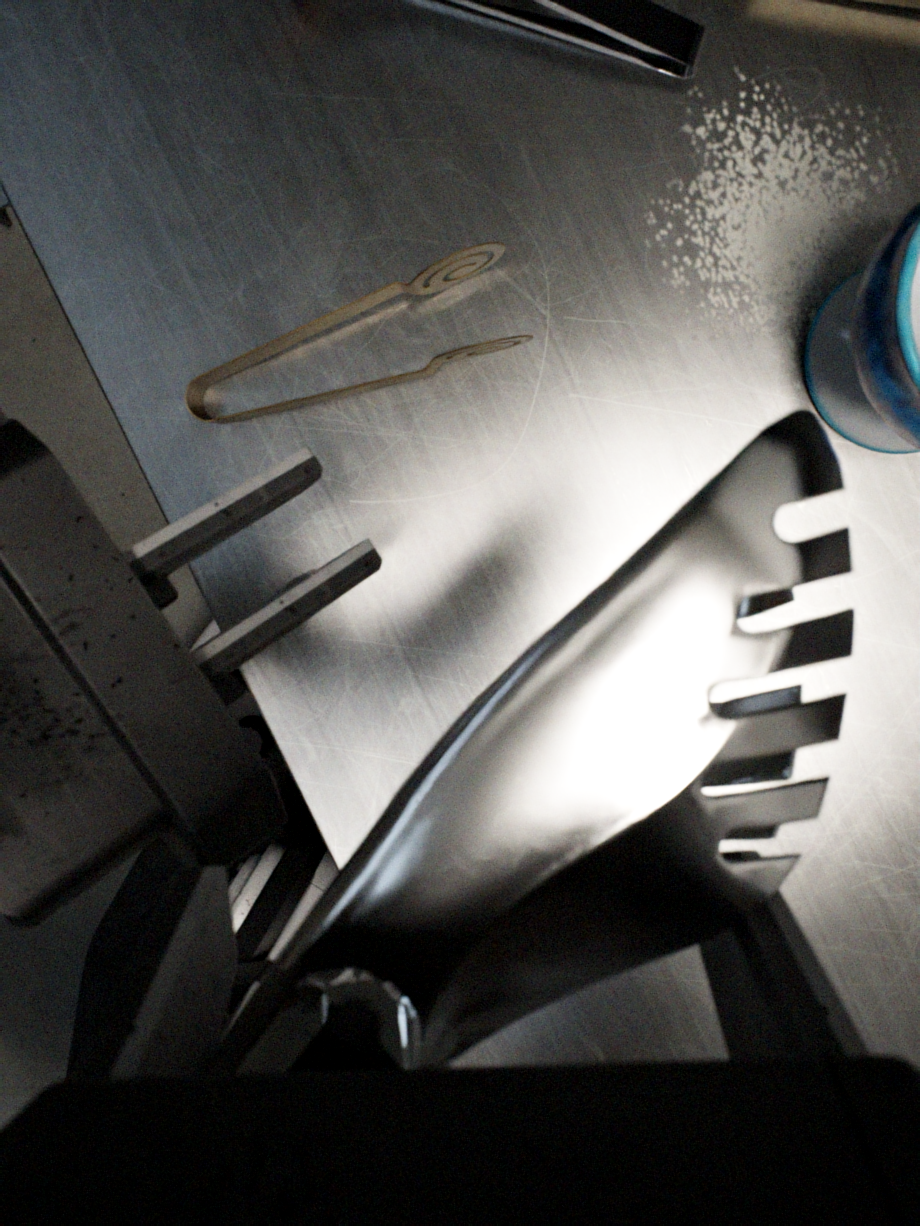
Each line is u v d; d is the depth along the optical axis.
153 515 1.366
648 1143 0.103
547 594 0.494
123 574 0.241
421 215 0.479
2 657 0.230
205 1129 0.106
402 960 0.151
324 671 0.502
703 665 0.145
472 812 0.149
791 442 0.148
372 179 0.478
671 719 0.146
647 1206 0.097
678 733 0.146
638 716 0.146
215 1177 0.101
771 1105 0.106
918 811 0.499
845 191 0.472
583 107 0.472
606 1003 0.514
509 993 0.156
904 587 0.489
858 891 0.504
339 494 0.493
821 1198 0.097
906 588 0.489
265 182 0.479
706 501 0.145
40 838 0.229
